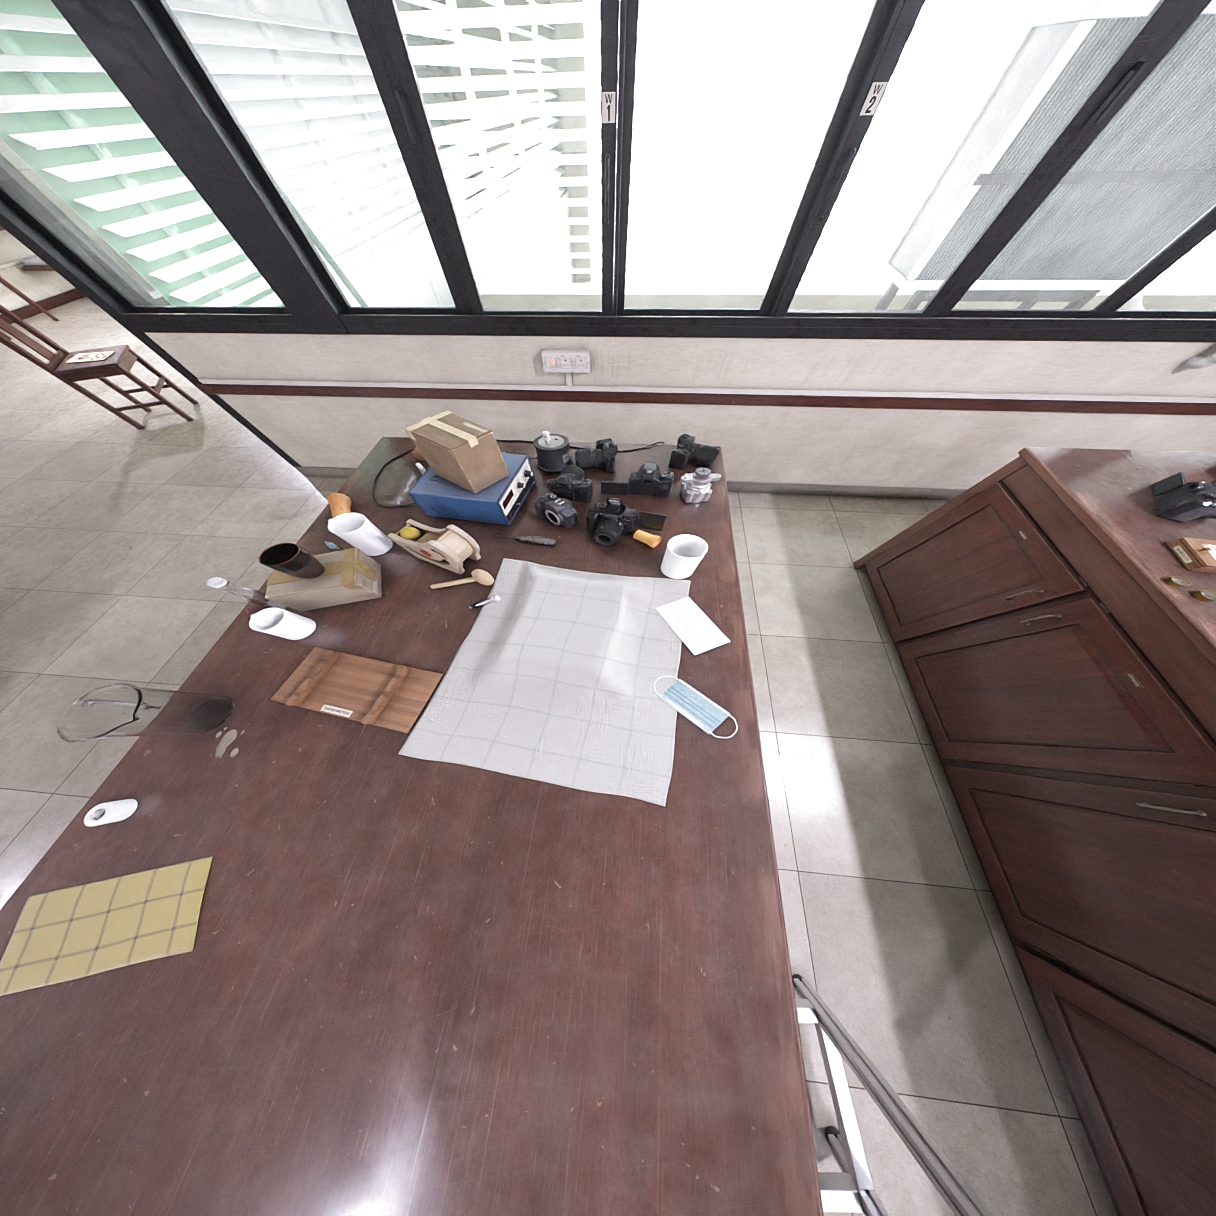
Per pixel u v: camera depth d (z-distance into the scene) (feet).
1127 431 5.426
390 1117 1.370
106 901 1.750
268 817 1.946
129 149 4.508
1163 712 2.599
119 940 1.667
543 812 1.931
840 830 4.096
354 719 2.206
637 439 6.325
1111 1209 2.707
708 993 1.537
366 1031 1.496
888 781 4.367
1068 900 3.000
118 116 4.389
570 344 4.816
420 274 10.441
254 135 5.860
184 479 8.115
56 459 8.679
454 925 1.679
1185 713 2.510
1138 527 3.015
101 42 2.811
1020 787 3.428
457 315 4.576
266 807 1.973
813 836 4.069
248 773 2.074
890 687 5.031
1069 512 3.308
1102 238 3.983
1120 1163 2.577
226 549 6.837
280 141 6.047
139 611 6.056
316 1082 1.422
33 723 5.004
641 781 2.003
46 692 5.262
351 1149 1.330
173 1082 1.430
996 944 3.537
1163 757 2.577
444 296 11.784
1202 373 4.552
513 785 2.008
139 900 1.750
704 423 5.885
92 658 5.566
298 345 5.128
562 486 3.127
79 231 4.381
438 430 2.532
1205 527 2.998
